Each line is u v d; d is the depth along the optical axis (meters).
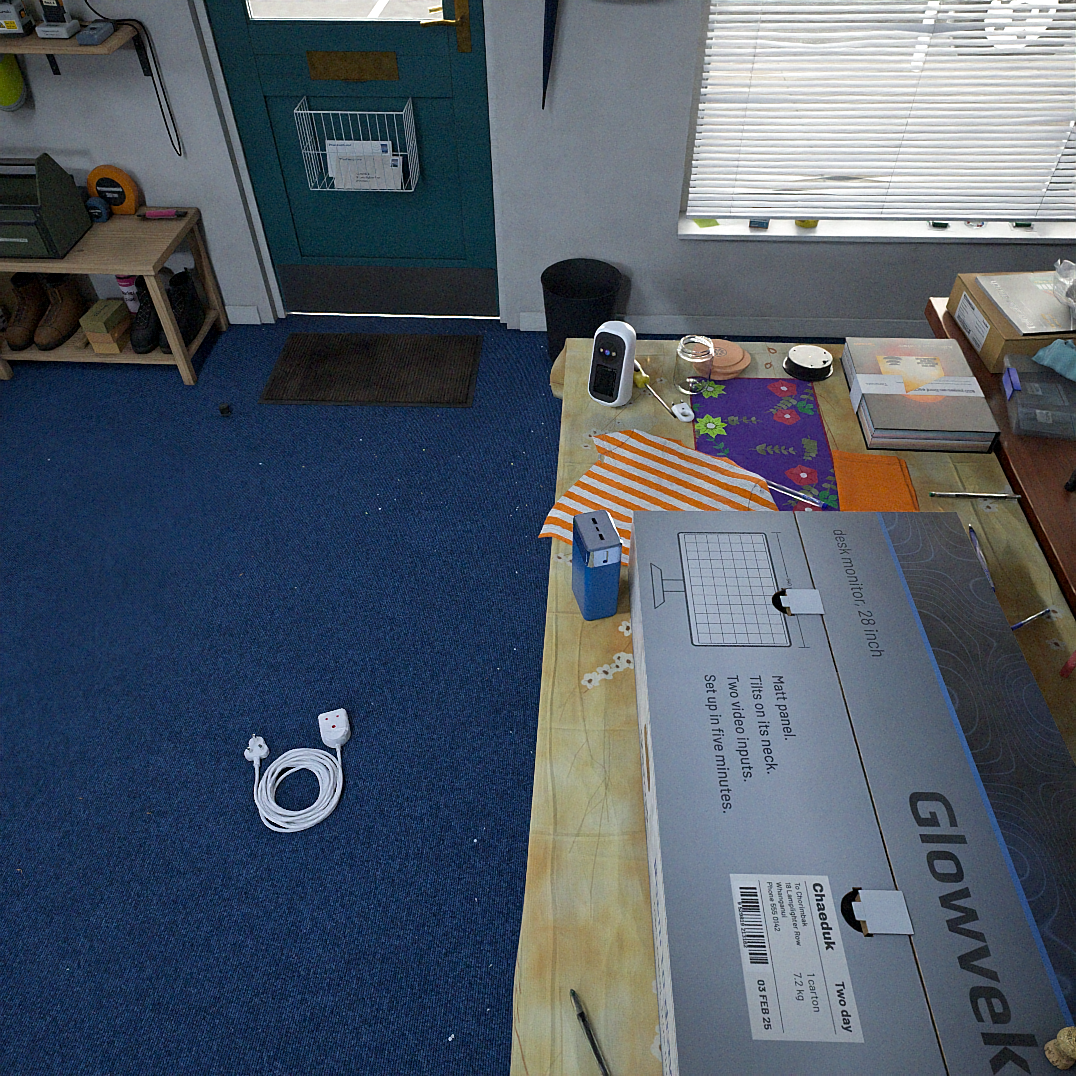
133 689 2.106
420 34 2.580
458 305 3.227
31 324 3.022
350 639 2.203
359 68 2.656
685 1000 0.794
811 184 2.718
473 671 2.126
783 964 0.814
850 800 0.930
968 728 0.990
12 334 2.983
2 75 2.577
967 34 2.392
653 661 1.063
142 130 2.794
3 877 1.783
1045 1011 0.784
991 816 0.915
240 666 2.149
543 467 2.666
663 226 2.902
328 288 3.214
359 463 2.693
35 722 2.044
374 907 1.725
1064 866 0.876
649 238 2.936
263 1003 1.605
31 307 3.048
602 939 0.961
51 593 2.331
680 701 1.021
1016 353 1.655
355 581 2.343
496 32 2.518
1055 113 2.528
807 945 0.826
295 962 1.654
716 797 0.934
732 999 0.794
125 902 1.741
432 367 3.054
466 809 1.869
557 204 2.873
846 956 0.818
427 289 3.188
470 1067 1.526
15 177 2.747
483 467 2.670
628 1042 0.890
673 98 2.613
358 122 2.787
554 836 1.045
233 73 2.697
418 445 2.751
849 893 0.899
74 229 2.757
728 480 1.491
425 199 2.955
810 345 1.787
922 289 3.004
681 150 2.721
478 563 2.383
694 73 2.687
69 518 2.538
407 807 1.874
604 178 2.800
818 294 3.043
